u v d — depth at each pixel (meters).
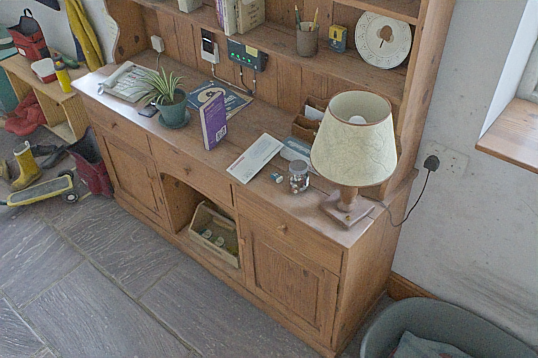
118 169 2.629
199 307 2.395
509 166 1.574
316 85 1.896
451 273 2.038
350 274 1.744
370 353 2.044
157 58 2.473
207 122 1.839
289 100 2.051
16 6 3.515
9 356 2.244
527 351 1.914
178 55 2.415
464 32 1.426
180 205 2.524
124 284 2.511
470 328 2.068
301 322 2.160
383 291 2.326
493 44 1.389
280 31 1.808
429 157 1.704
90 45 2.932
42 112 3.361
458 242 1.912
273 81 2.051
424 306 2.108
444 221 1.899
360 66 1.601
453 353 2.092
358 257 1.726
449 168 1.694
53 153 3.207
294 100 2.030
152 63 2.446
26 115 3.416
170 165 2.147
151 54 2.513
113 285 2.508
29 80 3.117
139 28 2.458
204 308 2.390
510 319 1.959
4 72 3.434
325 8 1.663
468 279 1.990
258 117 2.079
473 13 1.378
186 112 2.105
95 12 2.801
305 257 1.817
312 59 1.645
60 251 2.686
